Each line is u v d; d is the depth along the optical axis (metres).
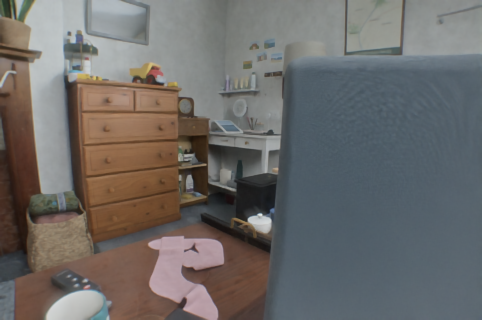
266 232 0.954
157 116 1.836
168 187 2.002
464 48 1.329
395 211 0.245
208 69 2.661
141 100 1.720
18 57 1.223
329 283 0.278
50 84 1.437
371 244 0.257
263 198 1.616
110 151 1.611
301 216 0.287
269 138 2.041
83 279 0.492
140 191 1.820
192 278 0.564
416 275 0.239
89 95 1.451
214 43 2.659
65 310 0.332
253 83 2.451
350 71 0.254
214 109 2.814
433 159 0.227
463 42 1.328
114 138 1.619
